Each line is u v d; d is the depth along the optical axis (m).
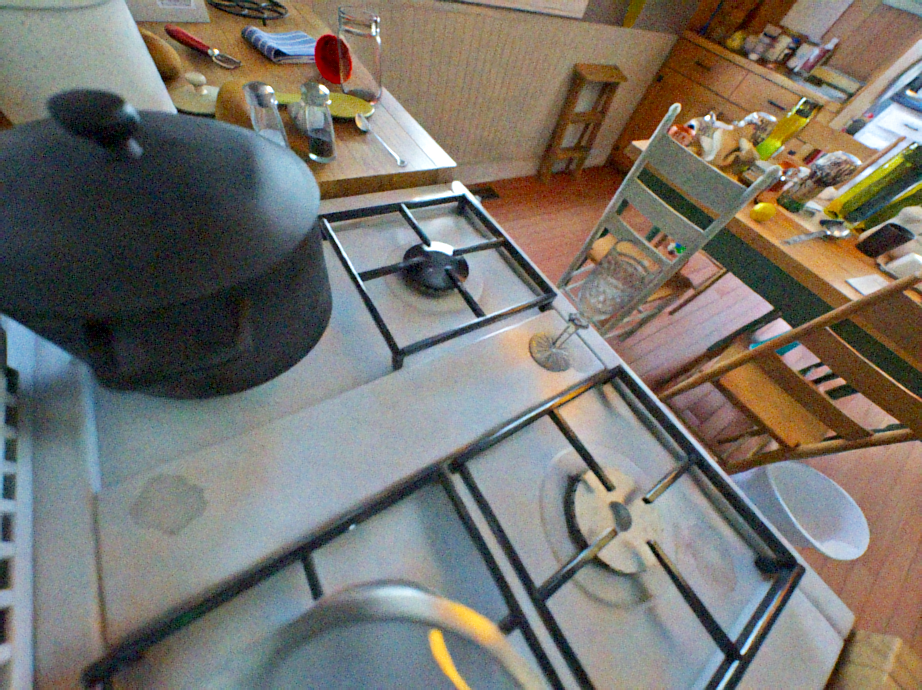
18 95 0.294
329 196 0.472
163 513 0.235
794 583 0.272
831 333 0.773
